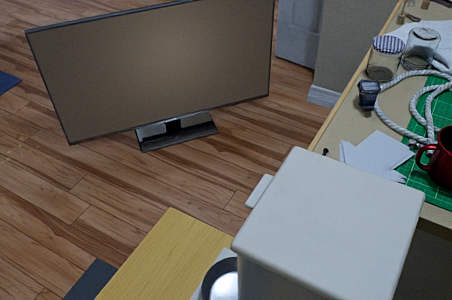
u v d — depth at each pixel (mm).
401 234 481
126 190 1731
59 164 1848
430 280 788
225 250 873
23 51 2519
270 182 551
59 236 1584
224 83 1889
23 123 2051
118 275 848
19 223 1632
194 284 829
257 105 2090
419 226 698
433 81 932
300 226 493
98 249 1539
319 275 449
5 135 1994
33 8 2915
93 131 1825
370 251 467
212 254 874
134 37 1595
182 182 1751
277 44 2312
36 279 1462
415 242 744
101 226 1610
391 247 470
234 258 817
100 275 1460
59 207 1681
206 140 1925
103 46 1578
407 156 766
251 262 482
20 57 2473
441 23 1110
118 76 1685
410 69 959
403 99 895
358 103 889
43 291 1429
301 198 522
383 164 755
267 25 1759
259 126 1980
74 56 1566
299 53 2258
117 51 1610
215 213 1634
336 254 466
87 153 1891
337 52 1855
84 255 1524
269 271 473
